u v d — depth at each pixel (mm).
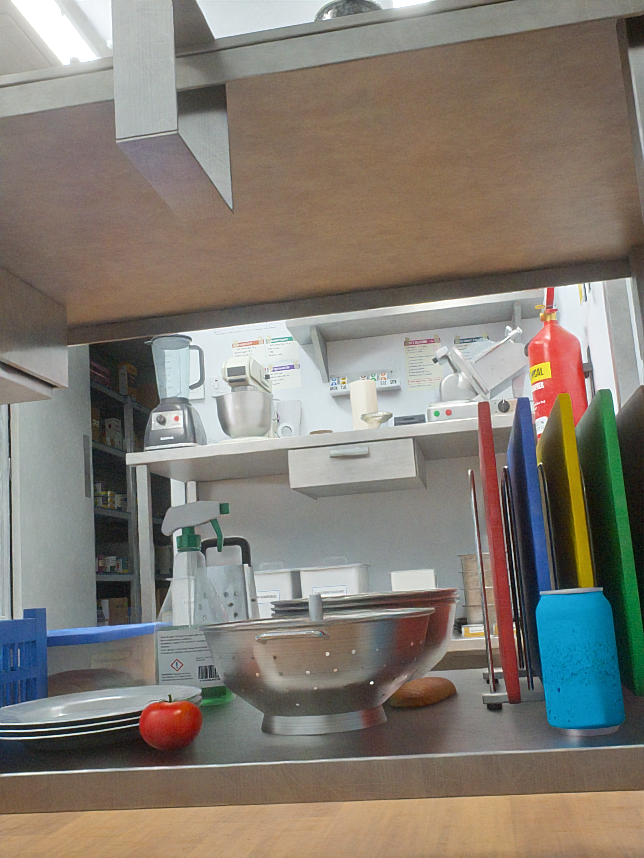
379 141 1045
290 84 914
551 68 920
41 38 3023
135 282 1445
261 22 3025
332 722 893
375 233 1318
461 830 1435
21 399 1493
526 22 799
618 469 890
